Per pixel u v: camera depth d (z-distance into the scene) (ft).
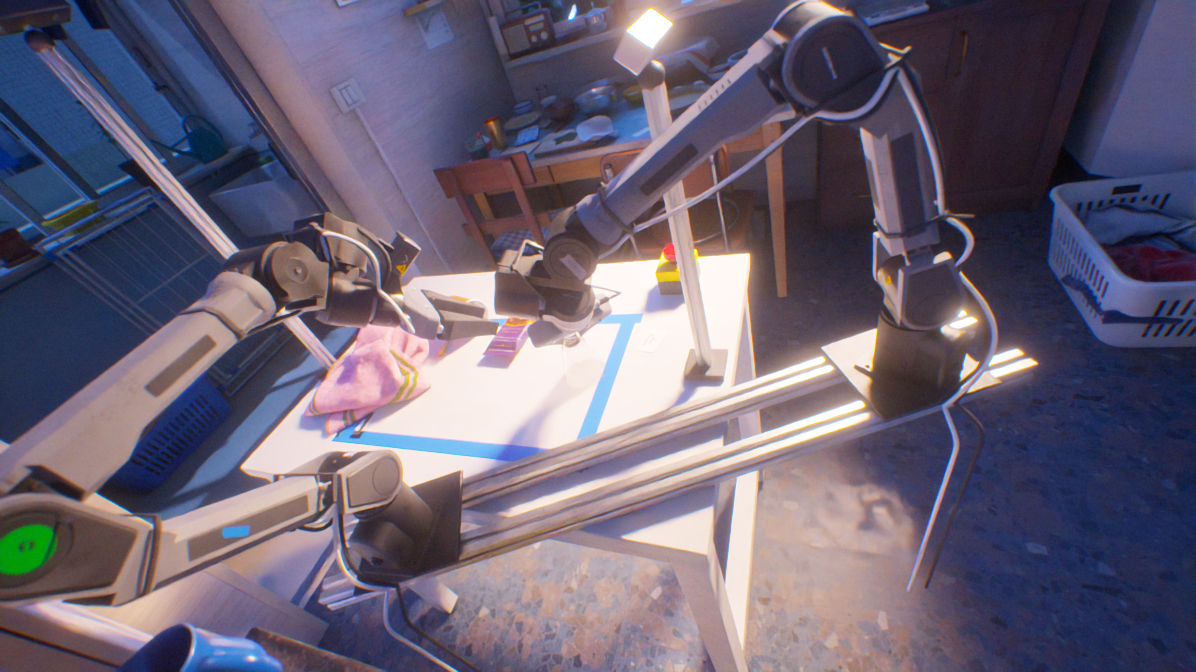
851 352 2.082
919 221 1.472
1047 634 3.176
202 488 6.943
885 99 1.160
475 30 7.185
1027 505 3.761
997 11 4.949
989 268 5.689
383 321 1.867
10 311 6.831
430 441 2.613
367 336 3.202
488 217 6.806
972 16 5.027
